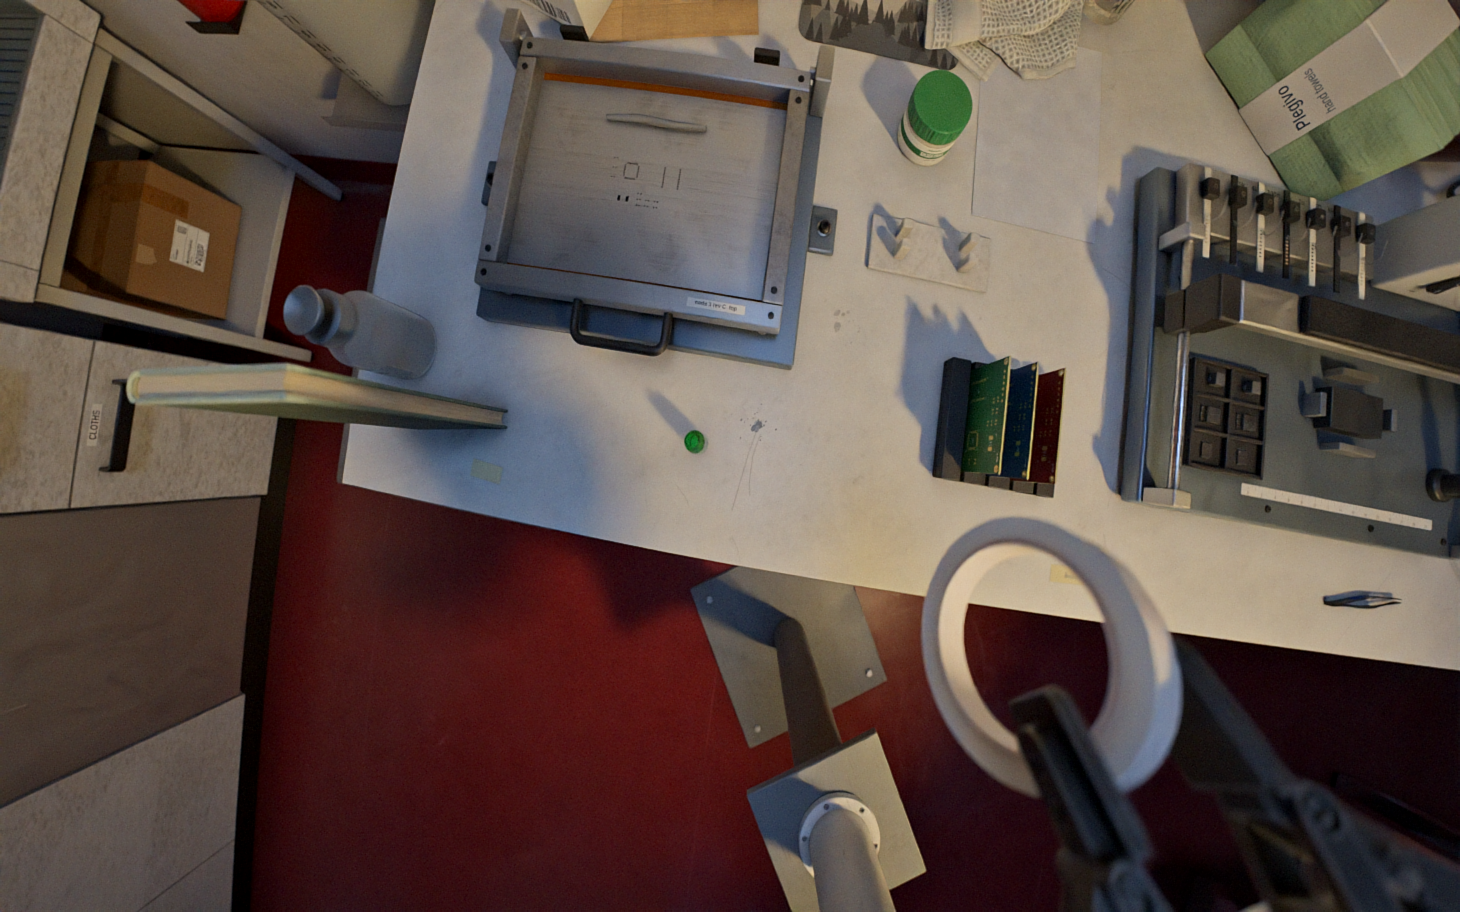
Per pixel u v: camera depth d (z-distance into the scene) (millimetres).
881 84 412
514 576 1137
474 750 1119
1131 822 92
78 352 663
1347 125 344
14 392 589
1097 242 405
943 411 388
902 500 396
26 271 583
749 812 1111
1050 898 1097
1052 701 111
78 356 663
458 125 412
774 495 396
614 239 369
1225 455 360
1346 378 362
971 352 401
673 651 1129
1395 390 370
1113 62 413
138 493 774
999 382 333
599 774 1116
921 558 394
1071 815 101
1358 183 356
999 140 408
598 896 1102
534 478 398
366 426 400
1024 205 406
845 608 1119
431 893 1102
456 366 402
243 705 1020
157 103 905
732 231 369
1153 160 408
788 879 497
